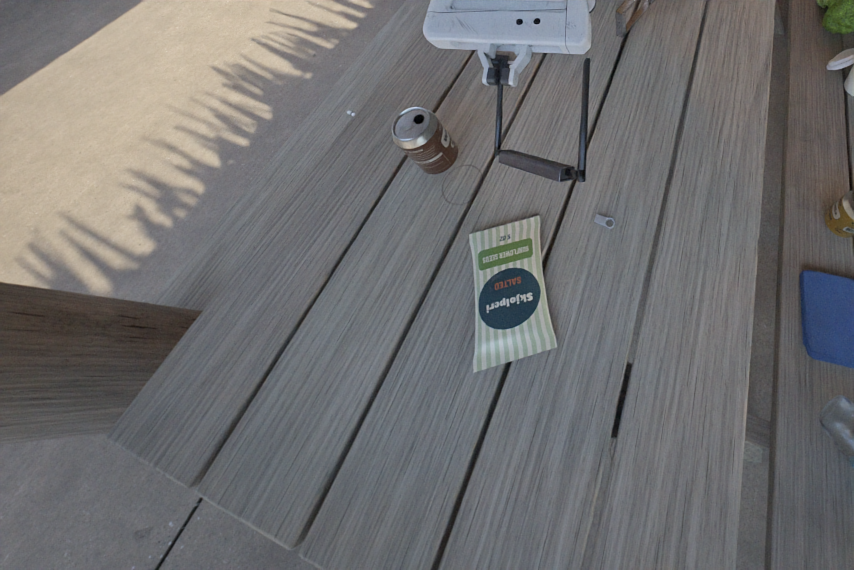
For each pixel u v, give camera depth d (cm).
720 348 51.3
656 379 49.6
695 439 46.2
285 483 45.4
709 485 43.9
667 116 72.1
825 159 96.8
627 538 41.8
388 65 120.5
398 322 54.5
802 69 113.2
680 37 83.3
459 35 47.6
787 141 100.2
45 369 54.9
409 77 80.0
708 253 58.1
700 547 41.3
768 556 60.7
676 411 47.7
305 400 49.9
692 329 52.6
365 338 53.6
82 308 60.9
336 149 70.9
